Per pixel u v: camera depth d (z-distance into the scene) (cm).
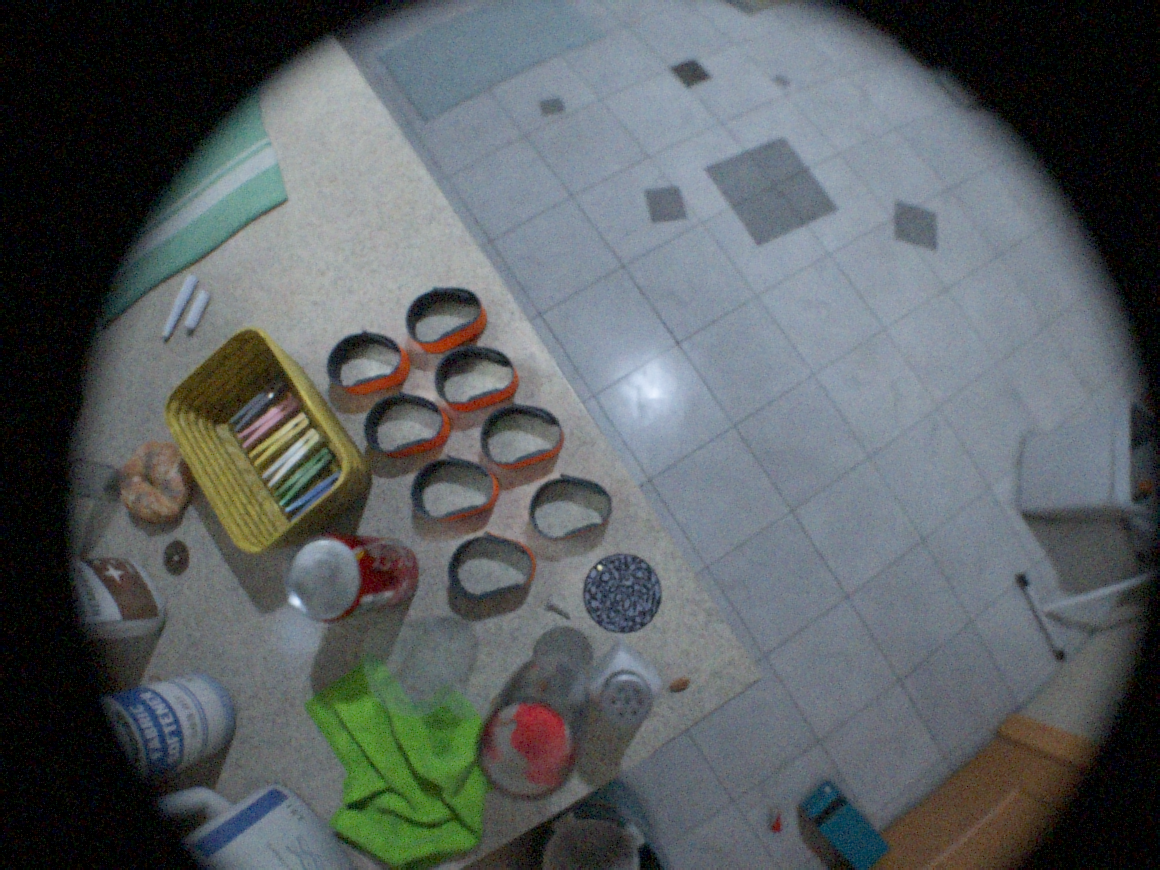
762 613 134.8
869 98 153.5
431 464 44.5
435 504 46.1
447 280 48.3
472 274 48.4
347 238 48.6
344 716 41.9
